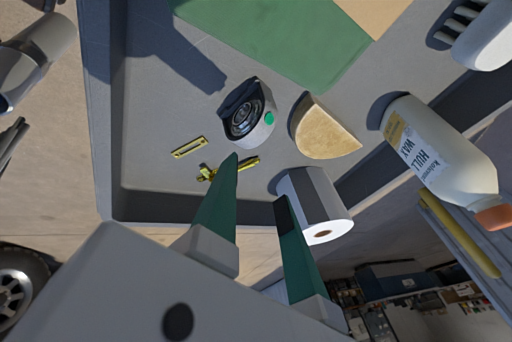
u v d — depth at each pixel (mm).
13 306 1865
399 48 250
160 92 239
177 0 134
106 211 288
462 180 230
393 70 272
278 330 56
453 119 309
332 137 307
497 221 213
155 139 289
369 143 383
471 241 2139
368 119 334
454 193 243
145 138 285
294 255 120
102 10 127
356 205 428
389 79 282
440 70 286
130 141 284
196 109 265
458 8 223
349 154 398
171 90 240
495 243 2298
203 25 148
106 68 152
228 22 148
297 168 403
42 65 362
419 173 285
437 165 252
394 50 251
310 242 404
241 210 428
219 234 75
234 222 86
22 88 319
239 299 53
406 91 304
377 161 401
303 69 186
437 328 9976
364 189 416
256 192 444
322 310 91
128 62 209
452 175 238
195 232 65
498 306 2204
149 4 178
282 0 144
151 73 222
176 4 136
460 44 221
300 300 102
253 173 390
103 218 300
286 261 121
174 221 353
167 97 245
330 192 372
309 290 101
